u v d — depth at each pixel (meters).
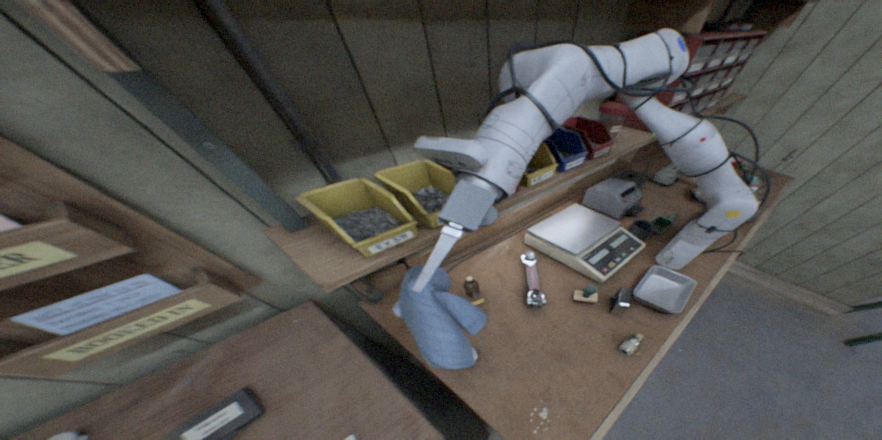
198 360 0.488
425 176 0.498
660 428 1.260
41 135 0.263
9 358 0.309
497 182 0.281
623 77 0.355
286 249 0.399
